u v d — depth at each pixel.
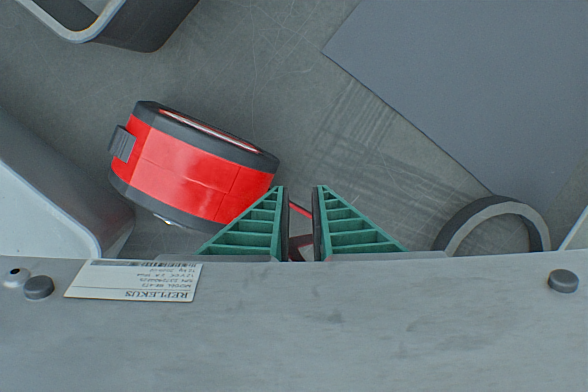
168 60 0.280
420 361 0.062
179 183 0.210
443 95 0.283
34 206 0.286
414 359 0.063
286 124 0.287
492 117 0.285
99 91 0.281
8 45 0.275
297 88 0.284
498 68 0.281
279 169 0.290
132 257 0.296
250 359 0.064
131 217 0.283
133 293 0.079
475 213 0.264
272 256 0.108
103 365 0.062
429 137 0.287
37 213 0.287
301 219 0.294
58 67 0.278
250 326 0.071
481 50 0.279
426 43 0.279
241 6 0.276
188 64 0.280
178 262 0.089
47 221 0.288
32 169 0.225
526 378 0.057
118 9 0.171
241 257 0.107
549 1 0.275
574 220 0.298
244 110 0.285
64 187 0.237
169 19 0.250
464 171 0.292
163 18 0.239
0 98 0.280
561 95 0.284
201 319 0.073
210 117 0.285
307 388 0.059
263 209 0.159
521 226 0.298
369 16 0.276
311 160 0.290
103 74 0.280
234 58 0.281
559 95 0.284
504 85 0.283
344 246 0.121
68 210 0.212
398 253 0.107
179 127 0.208
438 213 0.296
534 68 0.281
